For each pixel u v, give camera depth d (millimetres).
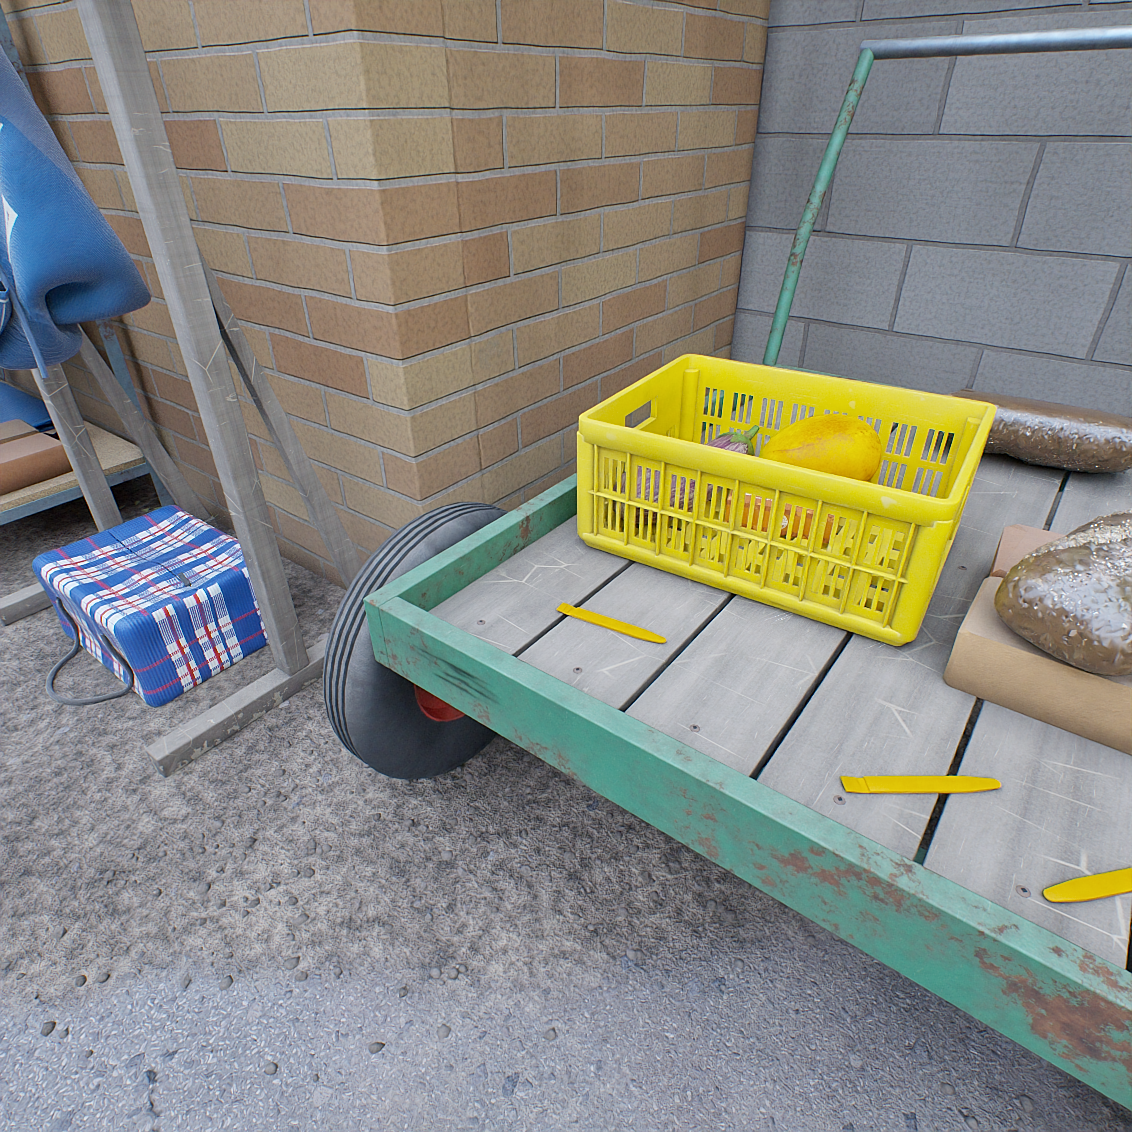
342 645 842
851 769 593
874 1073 729
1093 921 481
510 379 1256
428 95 943
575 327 1358
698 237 1617
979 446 729
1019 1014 447
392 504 1226
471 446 1231
